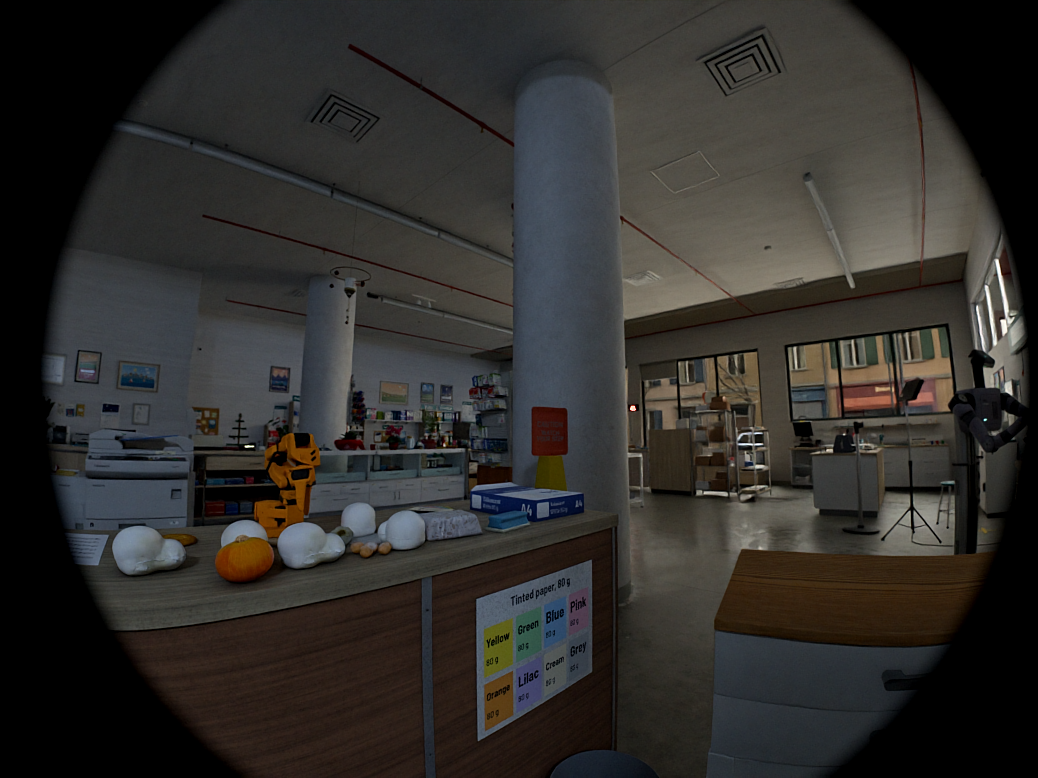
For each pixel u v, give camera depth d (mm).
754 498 7739
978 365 2272
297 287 8572
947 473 6994
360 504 1005
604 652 1213
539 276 3145
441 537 969
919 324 7995
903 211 5367
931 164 4236
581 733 1107
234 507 5177
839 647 663
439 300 9555
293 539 712
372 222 6037
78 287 5975
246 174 4698
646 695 1760
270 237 6338
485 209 5751
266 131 4009
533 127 3343
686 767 1285
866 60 3001
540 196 3223
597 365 3023
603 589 1235
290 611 632
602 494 2912
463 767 822
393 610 761
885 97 3383
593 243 3141
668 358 11925
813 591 883
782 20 2788
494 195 5413
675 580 3335
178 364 7182
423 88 3484
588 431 2938
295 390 11191
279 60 3152
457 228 6273
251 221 5809
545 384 3017
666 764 1310
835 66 3149
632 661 2074
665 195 5389
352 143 4299
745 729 717
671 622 2536
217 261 7092
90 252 6126
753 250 6939
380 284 8527
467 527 1009
